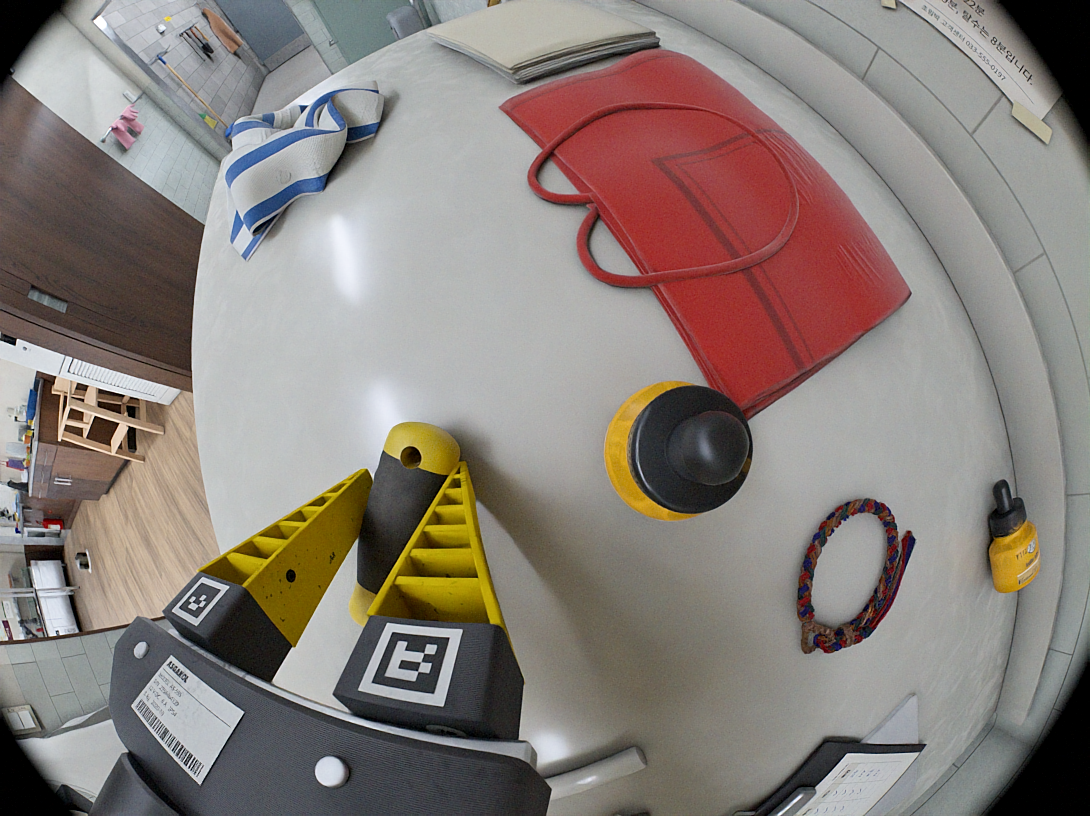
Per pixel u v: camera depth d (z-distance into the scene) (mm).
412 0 801
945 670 74
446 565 88
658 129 174
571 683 133
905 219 146
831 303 139
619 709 126
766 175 152
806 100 174
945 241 120
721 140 163
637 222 160
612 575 142
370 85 207
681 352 156
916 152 105
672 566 138
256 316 202
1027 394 71
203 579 70
